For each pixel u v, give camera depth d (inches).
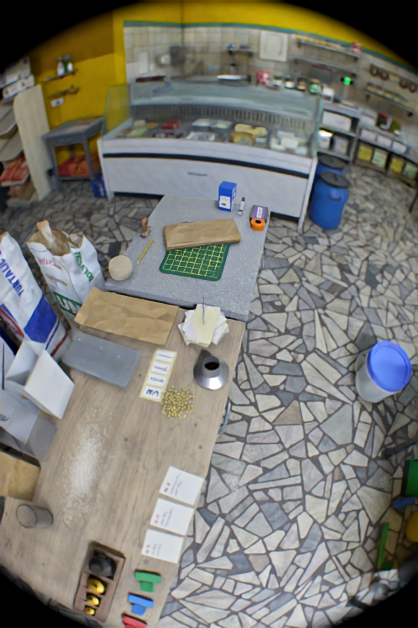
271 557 43.57
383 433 57.85
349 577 38.25
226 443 58.33
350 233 98.67
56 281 54.41
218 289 38.91
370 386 58.78
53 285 56.46
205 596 38.31
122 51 73.87
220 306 37.35
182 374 32.10
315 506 49.62
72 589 17.15
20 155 101.22
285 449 57.34
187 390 31.06
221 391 31.04
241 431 59.80
